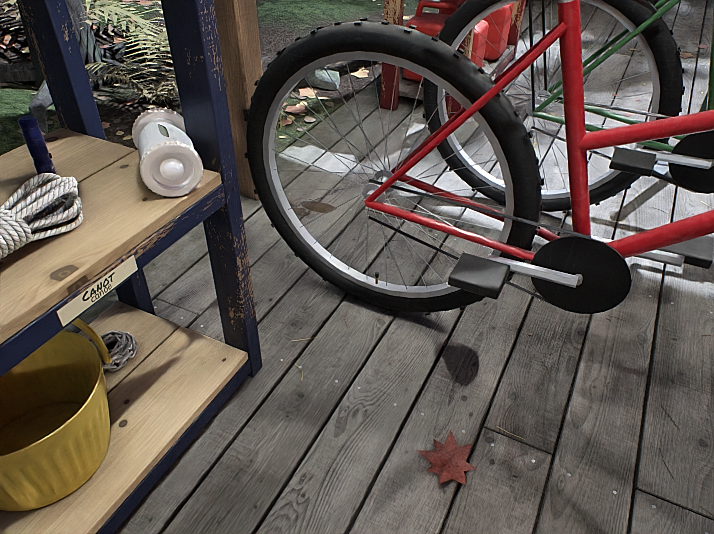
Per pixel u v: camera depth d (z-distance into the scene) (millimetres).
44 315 707
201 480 1073
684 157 1430
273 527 997
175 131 906
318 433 1155
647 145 1474
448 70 994
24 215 736
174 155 850
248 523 1003
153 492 1047
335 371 1270
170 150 835
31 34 962
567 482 1069
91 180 918
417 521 1007
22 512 935
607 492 1055
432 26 2248
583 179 1013
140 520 1007
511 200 1099
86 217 837
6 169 941
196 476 1071
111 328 1255
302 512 1018
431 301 1334
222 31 1520
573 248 1051
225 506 1026
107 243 789
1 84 2401
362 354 1310
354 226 1709
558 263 1083
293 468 1086
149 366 1172
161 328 1256
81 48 2472
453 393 1224
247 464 1091
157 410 1088
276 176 1363
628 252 1046
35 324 699
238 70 1566
